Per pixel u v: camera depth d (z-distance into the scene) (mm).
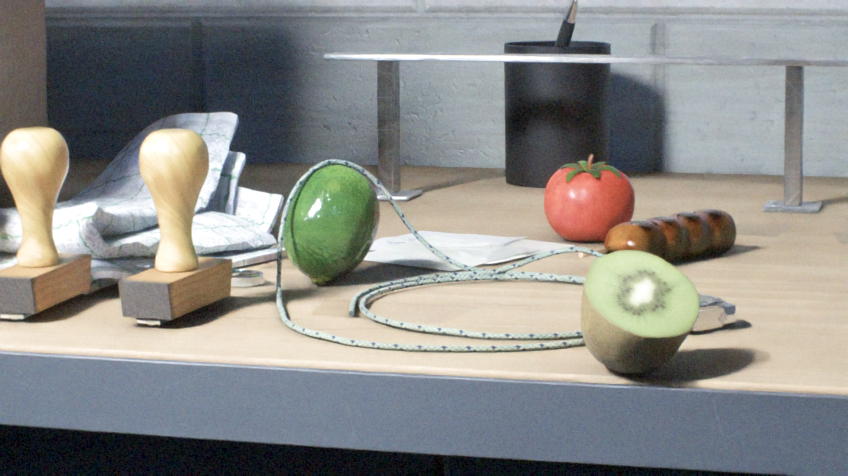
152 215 1163
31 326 998
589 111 1512
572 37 1621
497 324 995
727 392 861
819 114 1577
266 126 1702
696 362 903
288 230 1096
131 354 938
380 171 1460
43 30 1297
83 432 995
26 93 1273
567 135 1508
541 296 1070
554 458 886
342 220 1088
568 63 1500
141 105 1730
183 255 1008
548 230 1303
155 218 1166
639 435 874
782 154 1589
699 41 1594
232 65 1703
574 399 880
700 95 1600
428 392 897
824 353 919
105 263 1094
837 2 1561
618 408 875
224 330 985
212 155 1261
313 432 915
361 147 1682
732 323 979
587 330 867
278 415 918
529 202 1437
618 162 1625
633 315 862
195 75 1713
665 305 873
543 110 1507
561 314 1019
